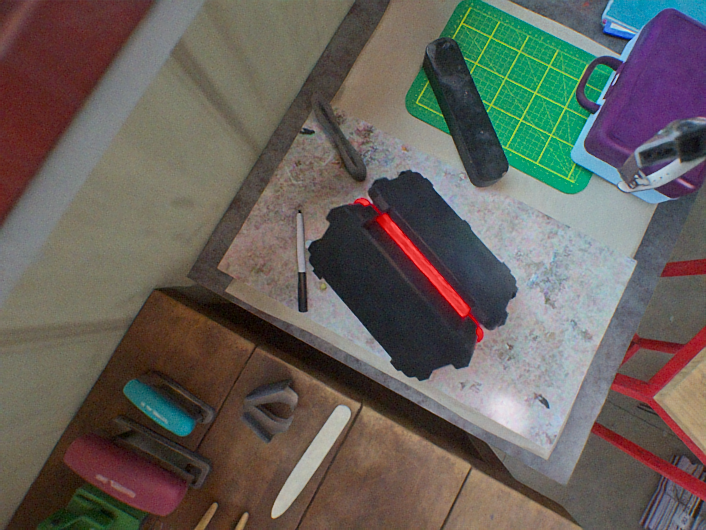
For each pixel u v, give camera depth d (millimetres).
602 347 335
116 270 249
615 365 333
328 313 335
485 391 328
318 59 368
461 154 345
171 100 219
